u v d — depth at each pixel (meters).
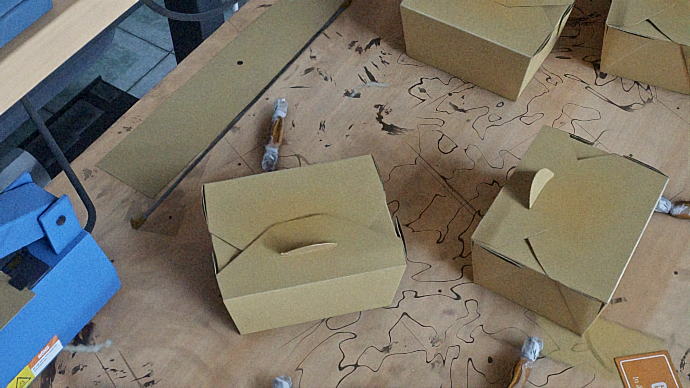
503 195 0.641
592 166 0.659
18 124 1.458
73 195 0.725
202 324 0.649
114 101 1.847
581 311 0.609
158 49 2.079
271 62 0.822
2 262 0.605
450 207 0.716
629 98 0.793
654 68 0.782
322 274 0.599
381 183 0.649
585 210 0.633
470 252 0.688
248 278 0.597
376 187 0.647
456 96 0.794
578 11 0.868
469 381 0.620
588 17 0.862
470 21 0.761
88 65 1.549
